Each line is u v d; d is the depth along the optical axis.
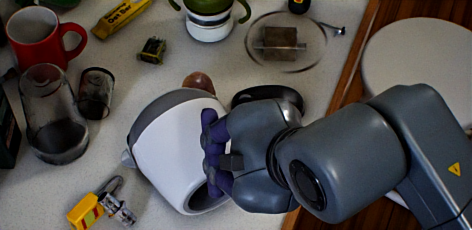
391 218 1.876
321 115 1.140
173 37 1.234
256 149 0.721
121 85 1.183
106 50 1.224
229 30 1.217
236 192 0.759
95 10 1.274
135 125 1.011
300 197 0.659
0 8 1.284
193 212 1.019
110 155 1.112
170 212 1.056
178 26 1.247
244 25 1.244
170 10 1.268
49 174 1.097
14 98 1.175
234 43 1.223
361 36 1.214
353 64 1.182
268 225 1.041
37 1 1.203
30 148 1.123
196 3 1.149
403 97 0.637
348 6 1.262
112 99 1.168
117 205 1.020
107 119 1.148
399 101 0.635
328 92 1.163
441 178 0.620
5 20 1.268
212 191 0.848
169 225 1.045
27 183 1.089
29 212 1.063
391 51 1.588
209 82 1.142
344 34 1.228
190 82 1.125
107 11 1.271
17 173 1.099
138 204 1.065
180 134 0.971
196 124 0.976
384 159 0.611
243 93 1.130
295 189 0.660
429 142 0.626
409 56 1.580
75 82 1.189
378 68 1.562
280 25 1.242
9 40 1.120
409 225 1.864
